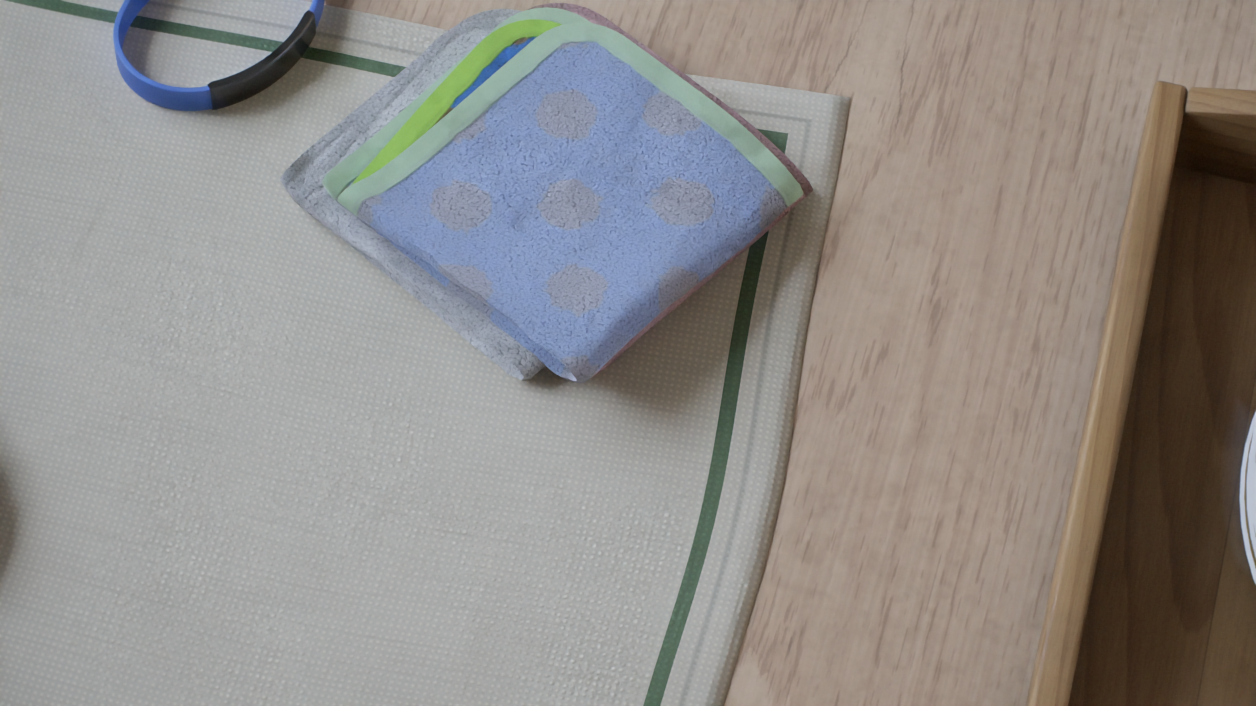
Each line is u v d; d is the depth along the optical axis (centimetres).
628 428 115.0
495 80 118.7
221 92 120.0
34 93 121.0
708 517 113.5
